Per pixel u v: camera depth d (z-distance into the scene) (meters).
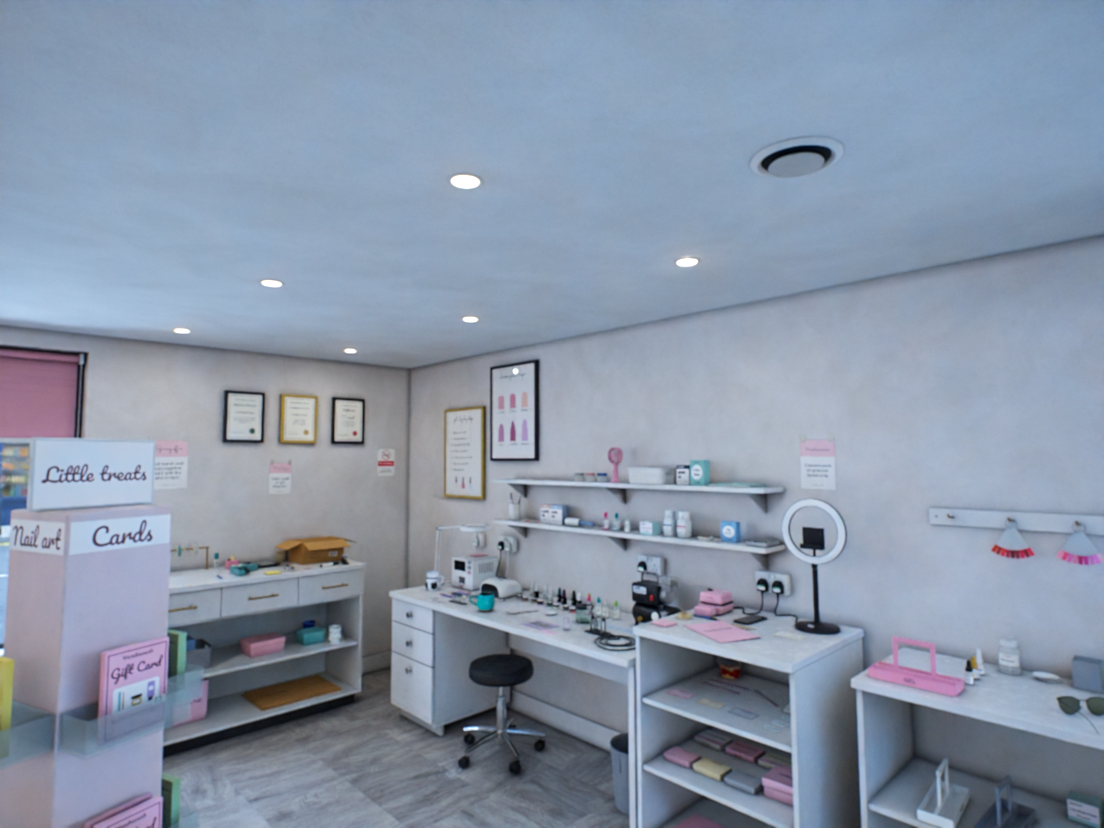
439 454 4.769
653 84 1.232
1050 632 2.131
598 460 3.622
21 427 3.517
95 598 1.033
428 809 2.889
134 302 2.928
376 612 4.812
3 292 2.743
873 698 2.141
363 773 3.221
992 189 1.724
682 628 2.556
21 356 3.510
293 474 4.439
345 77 1.205
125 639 1.072
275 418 4.375
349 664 4.227
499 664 3.425
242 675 4.103
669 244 2.159
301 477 4.476
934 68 1.185
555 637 2.934
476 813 2.855
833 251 2.240
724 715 2.388
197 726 3.561
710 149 1.493
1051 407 2.158
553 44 1.111
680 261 2.341
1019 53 1.141
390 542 4.925
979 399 2.309
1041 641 2.147
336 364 4.702
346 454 4.717
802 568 2.747
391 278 2.554
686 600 3.158
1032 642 2.165
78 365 3.736
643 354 3.426
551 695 3.801
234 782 3.137
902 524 2.472
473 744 3.310
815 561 2.543
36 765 0.995
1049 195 1.765
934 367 2.419
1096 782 2.006
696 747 2.700
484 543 4.315
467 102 1.291
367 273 2.483
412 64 1.166
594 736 3.523
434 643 3.655
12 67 1.170
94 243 2.125
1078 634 2.079
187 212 1.862
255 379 4.298
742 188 1.711
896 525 2.487
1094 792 2.008
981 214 1.902
